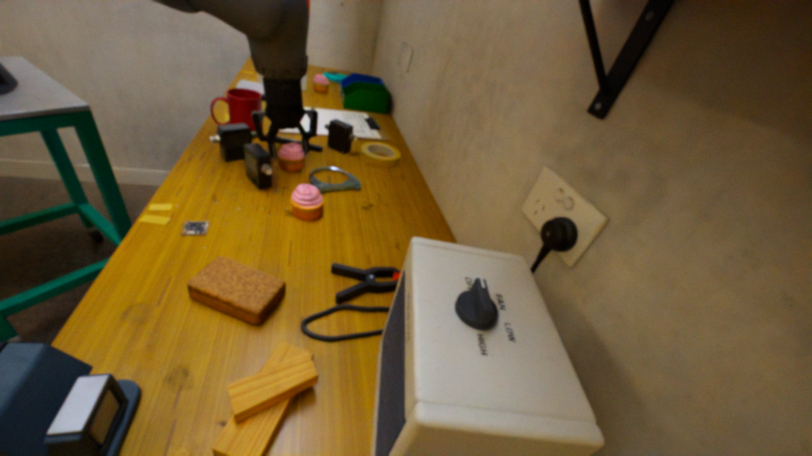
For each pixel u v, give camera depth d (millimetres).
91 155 888
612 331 326
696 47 265
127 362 354
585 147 366
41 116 775
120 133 1572
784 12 216
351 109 1162
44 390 251
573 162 382
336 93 1276
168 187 605
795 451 204
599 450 335
